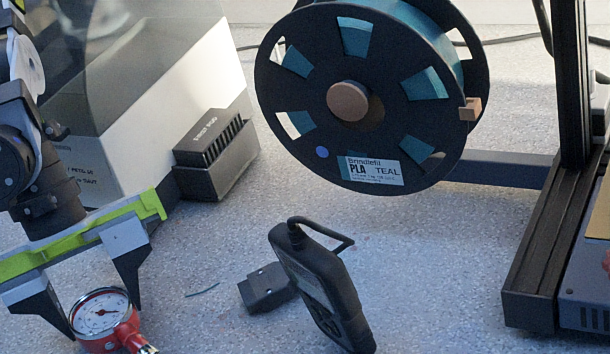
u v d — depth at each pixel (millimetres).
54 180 767
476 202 853
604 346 677
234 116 965
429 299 762
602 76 805
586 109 755
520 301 674
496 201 848
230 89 1030
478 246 802
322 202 911
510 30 1114
